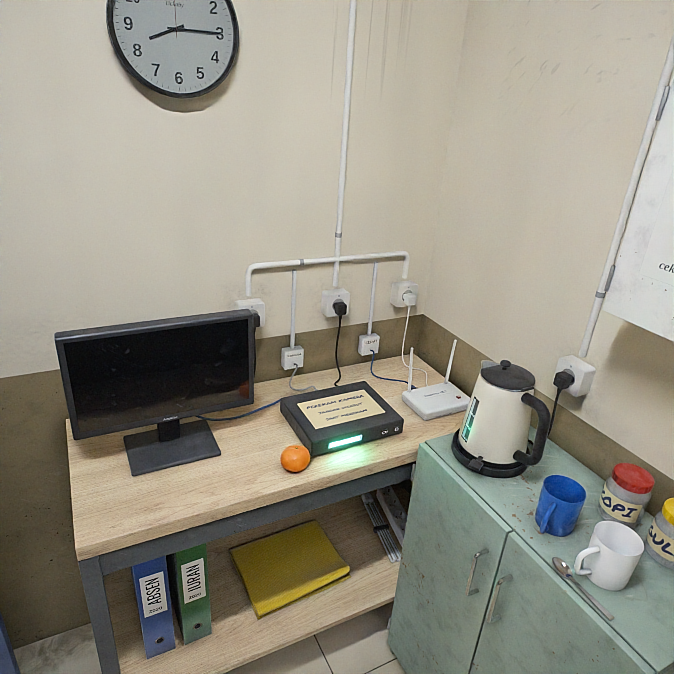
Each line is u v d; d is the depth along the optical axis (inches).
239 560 62.83
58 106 41.82
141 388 45.01
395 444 52.49
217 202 50.69
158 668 52.19
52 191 44.06
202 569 51.19
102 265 48.31
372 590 61.90
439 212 62.90
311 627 57.20
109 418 44.82
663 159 33.37
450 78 56.50
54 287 47.23
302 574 62.02
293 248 56.42
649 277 35.31
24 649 61.59
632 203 41.45
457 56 55.80
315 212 55.84
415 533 53.52
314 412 53.19
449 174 60.29
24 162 42.34
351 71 50.67
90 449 48.66
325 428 50.90
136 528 40.72
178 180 48.24
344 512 72.81
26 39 39.23
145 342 43.46
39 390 50.43
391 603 70.40
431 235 64.16
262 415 55.41
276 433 52.78
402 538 67.41
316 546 66.06
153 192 47.70
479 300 58.89
